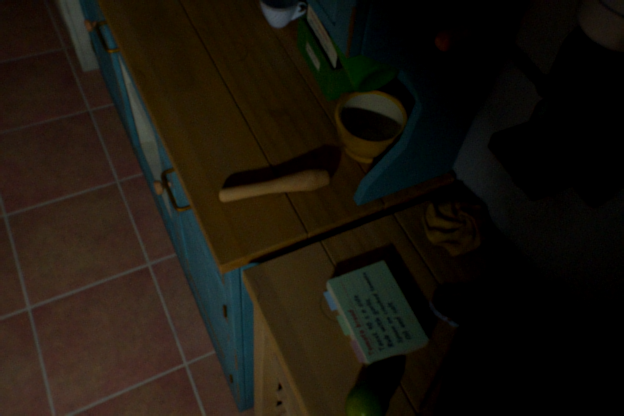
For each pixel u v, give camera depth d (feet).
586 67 2.154
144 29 4.355
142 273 6.476
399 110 3.725
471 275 3.403
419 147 3.397
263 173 3.708
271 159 3.774
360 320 3.118
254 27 4.452
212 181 3.648
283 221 3.521
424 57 2.783
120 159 7.304
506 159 2.667
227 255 3.370
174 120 3.899
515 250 3.535
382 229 3.535
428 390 3.023
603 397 2.256
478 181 3.642
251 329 4.328
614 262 2.879
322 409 2.935
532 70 2.241
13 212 6.802
